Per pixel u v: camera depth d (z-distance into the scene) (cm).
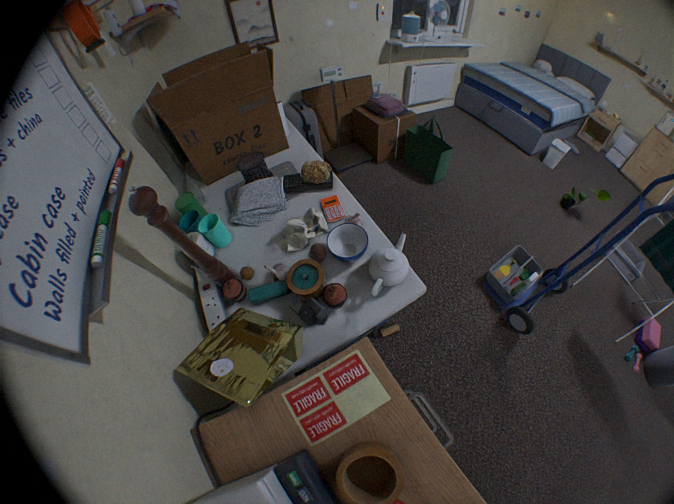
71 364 14.5
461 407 105.0
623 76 171.6
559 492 71.6
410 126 184.2
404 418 33.2
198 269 63.1
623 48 149.0
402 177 191.2
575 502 65.6
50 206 17.2
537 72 228.4
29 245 12.5
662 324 116.4
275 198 75.3
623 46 147.3
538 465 83.0
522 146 218.4
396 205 174.8
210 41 99.0
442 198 179.5
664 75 122.0
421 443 30.9
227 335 43.3
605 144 247.0
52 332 13.1
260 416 32.5
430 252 153.9
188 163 93.9
